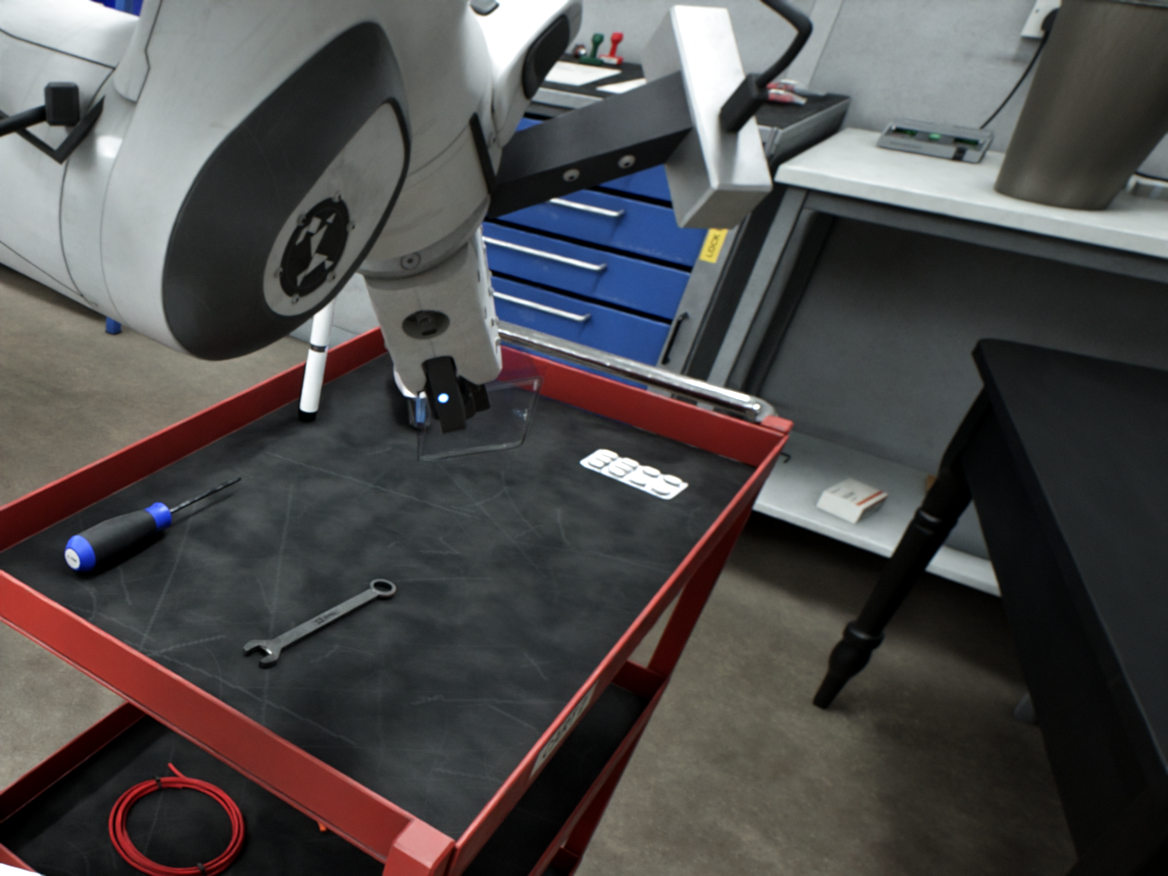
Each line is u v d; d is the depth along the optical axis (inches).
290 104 11.41
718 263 77.99
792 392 100.00
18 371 121.78
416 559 33.29
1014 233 67.24
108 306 13.34
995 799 71.68
